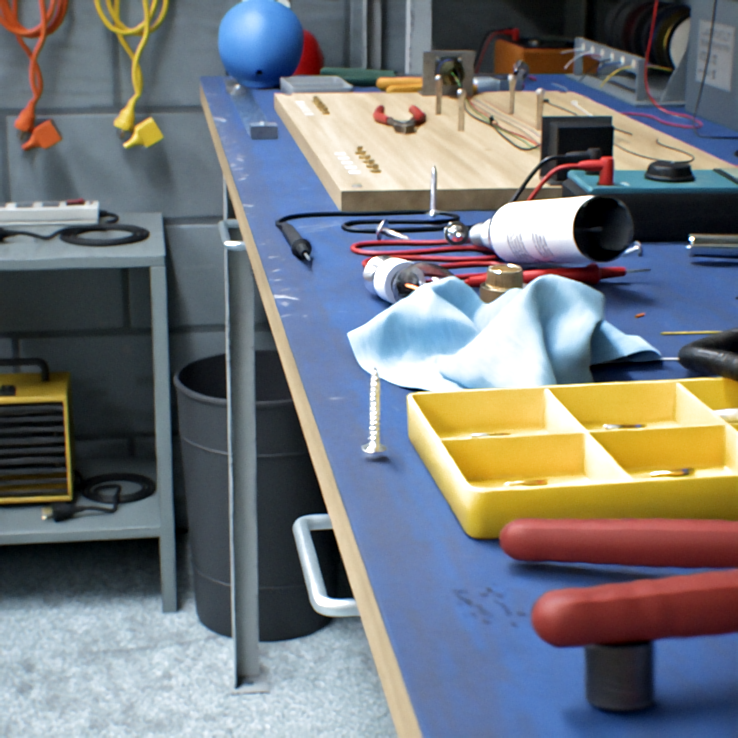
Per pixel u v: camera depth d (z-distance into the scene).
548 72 2.484
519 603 0.548
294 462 2.386
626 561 0.558
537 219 0.977
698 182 1.137
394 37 2.691
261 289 1.093
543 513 0.600
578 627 0.463
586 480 0.657
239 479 2.270
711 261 1.066
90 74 2.635
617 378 0.805
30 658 2.425
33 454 2.710
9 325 2.743
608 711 0.475
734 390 0.736
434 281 0.856
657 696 0.484
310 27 2.664
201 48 2.648
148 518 2.566
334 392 0.778
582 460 0.664
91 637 2.496
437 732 0.462
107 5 2.560
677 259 1.071
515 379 0.743
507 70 2.559
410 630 0.527
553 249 0.965
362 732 2.221
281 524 2.415
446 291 0.856
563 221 0.946
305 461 2.395
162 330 2.436
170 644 2.476
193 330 2.797
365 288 0.983
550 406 0.709
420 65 2.210
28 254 2.393
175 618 2.566
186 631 2.521
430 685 0.490
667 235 1.122
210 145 2.700
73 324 2.760
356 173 1.285
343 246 1.100
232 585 2.285
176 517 2.899
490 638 0.521
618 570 0.575
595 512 0.604
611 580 0.567
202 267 2.763
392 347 0.825
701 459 0.674
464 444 0.652
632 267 1.046
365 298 0.959
